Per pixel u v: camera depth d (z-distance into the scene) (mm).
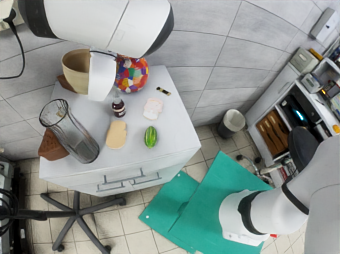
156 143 438
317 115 708
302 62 738
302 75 808
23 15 68
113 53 288
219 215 381
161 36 140
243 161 1286
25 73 414
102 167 373
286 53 776
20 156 881
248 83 1003
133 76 441
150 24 123
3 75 359
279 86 1006
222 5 444
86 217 845
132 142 428
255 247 328
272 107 1125
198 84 868
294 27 570
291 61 826
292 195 189
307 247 99
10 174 659
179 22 487
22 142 754
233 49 675
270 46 695
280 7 453
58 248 626
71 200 884
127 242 806
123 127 440
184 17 471
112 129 430
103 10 96
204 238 342
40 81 482
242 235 316
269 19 519
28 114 593
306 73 804
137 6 106
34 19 74
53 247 591
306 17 500
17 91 455
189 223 364
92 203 911
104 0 90
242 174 468
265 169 991
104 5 93
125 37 126
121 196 982
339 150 130
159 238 856
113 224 860
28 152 881
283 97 1007
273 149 1201
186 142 455
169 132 466
